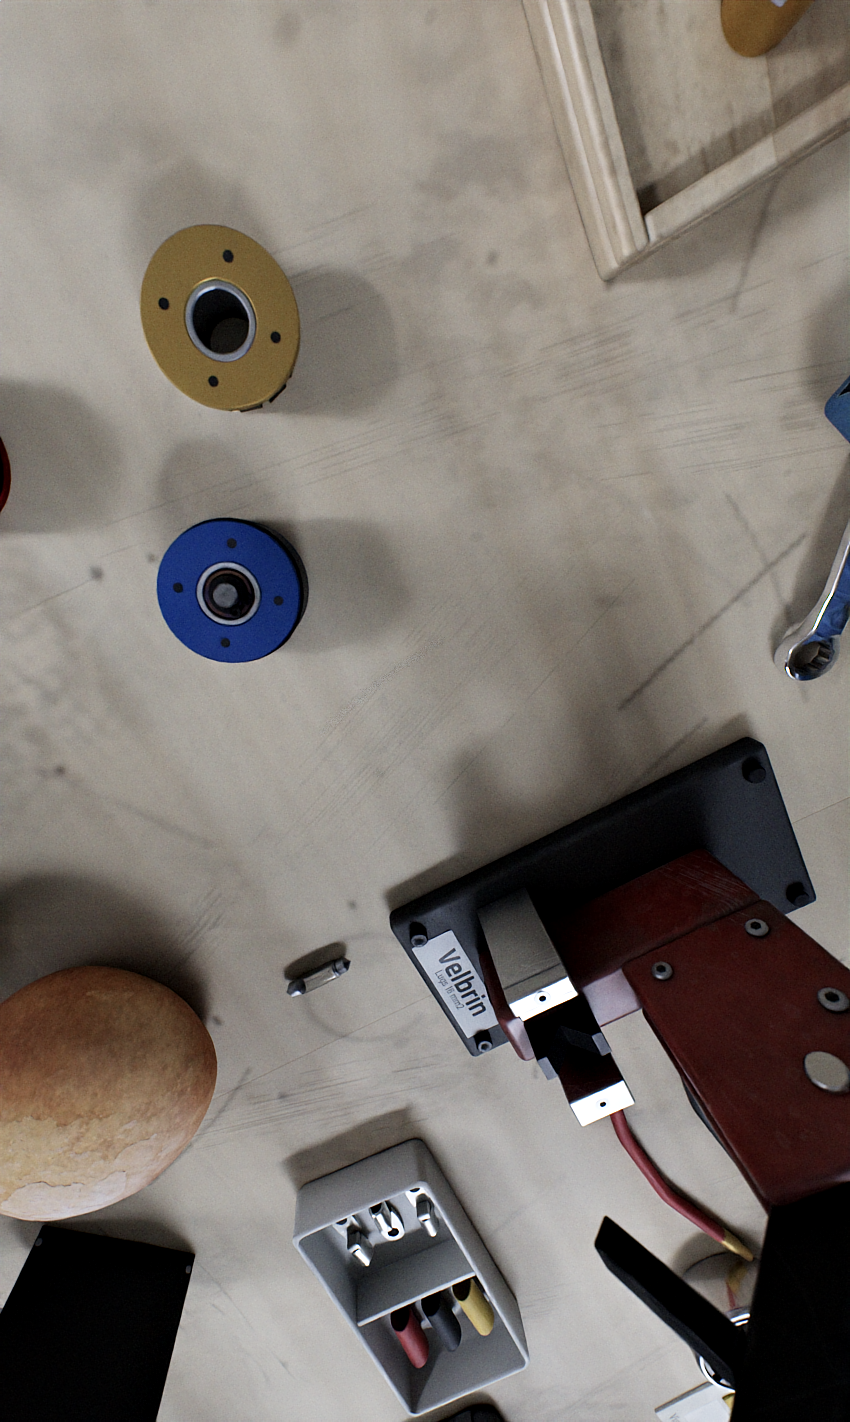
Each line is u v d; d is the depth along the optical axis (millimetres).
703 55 164
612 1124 298
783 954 180
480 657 221
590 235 180
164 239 176
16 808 225
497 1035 260
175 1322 277
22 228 173
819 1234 133
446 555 209
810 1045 156
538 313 188
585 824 237
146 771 224
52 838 230
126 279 178
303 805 233
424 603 213
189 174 172
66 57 164
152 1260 292
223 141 170
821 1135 139
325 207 176
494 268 184
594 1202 314
